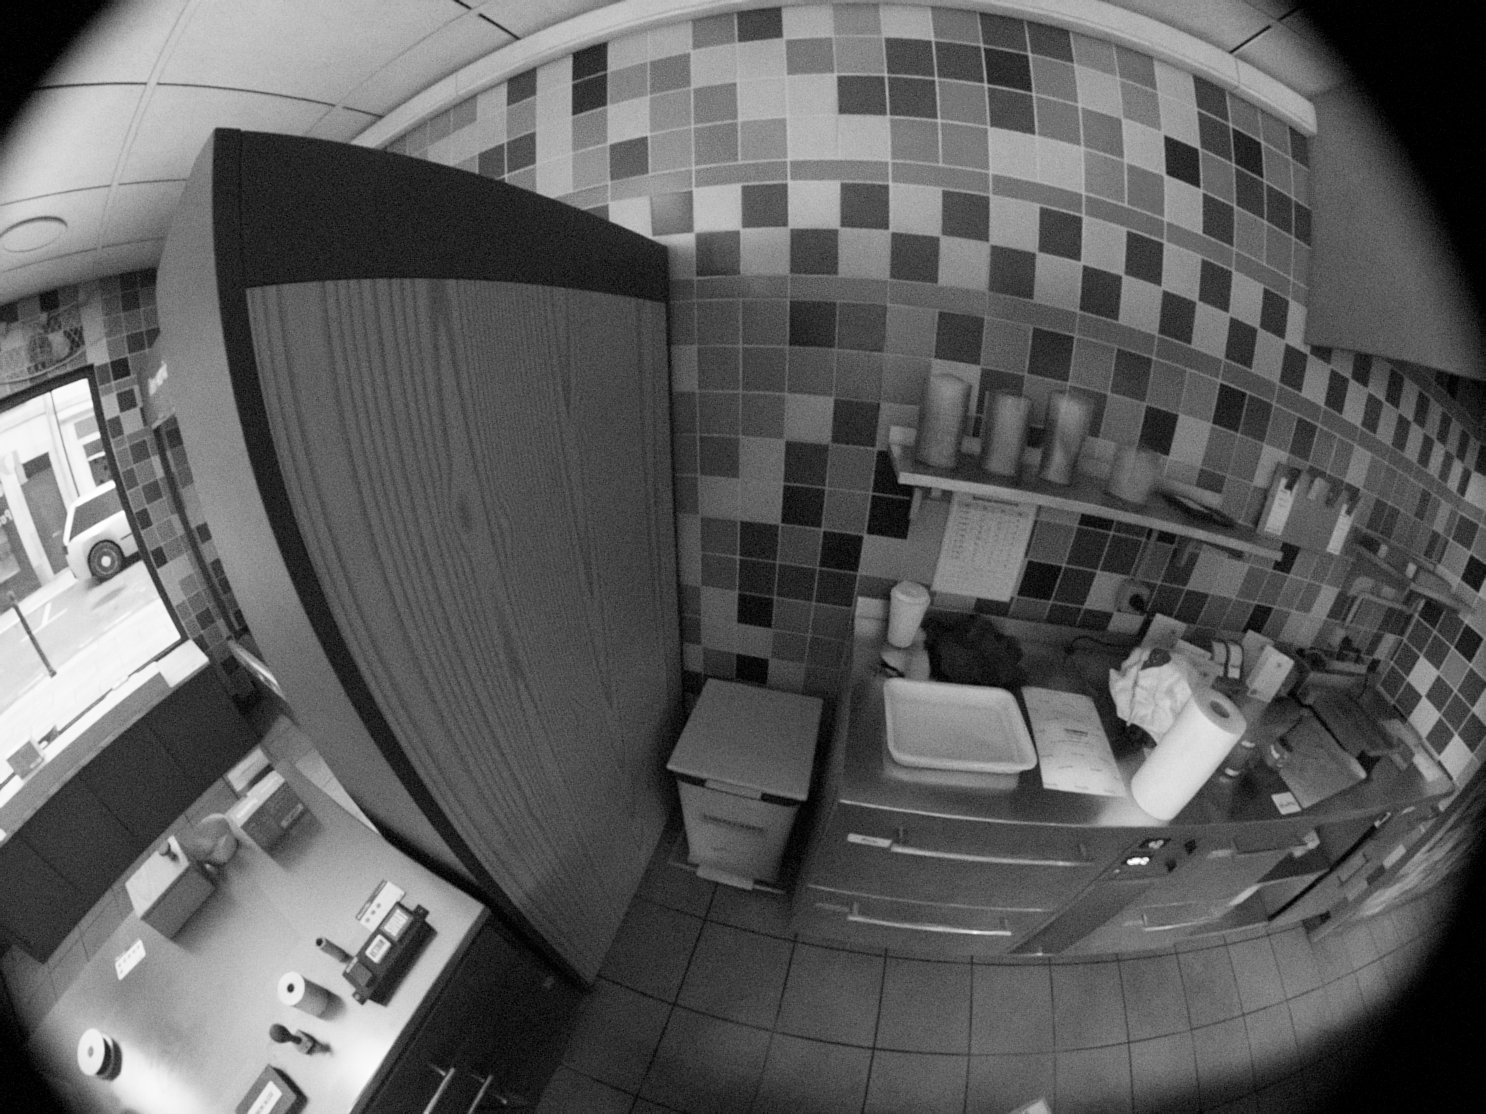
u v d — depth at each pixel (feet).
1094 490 2.280
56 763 1.848
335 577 1.104
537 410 1.934
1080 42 1.067
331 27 1.101
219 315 0.599
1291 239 0.973
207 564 5.141
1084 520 2.783
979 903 2.487
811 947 3.640
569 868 2.737
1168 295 1.780
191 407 0.830
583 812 2.887
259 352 0.734
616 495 2.823
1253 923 1.841
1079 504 2.042
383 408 1.170
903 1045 2.597
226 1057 0.618
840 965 3.431
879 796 2.214
